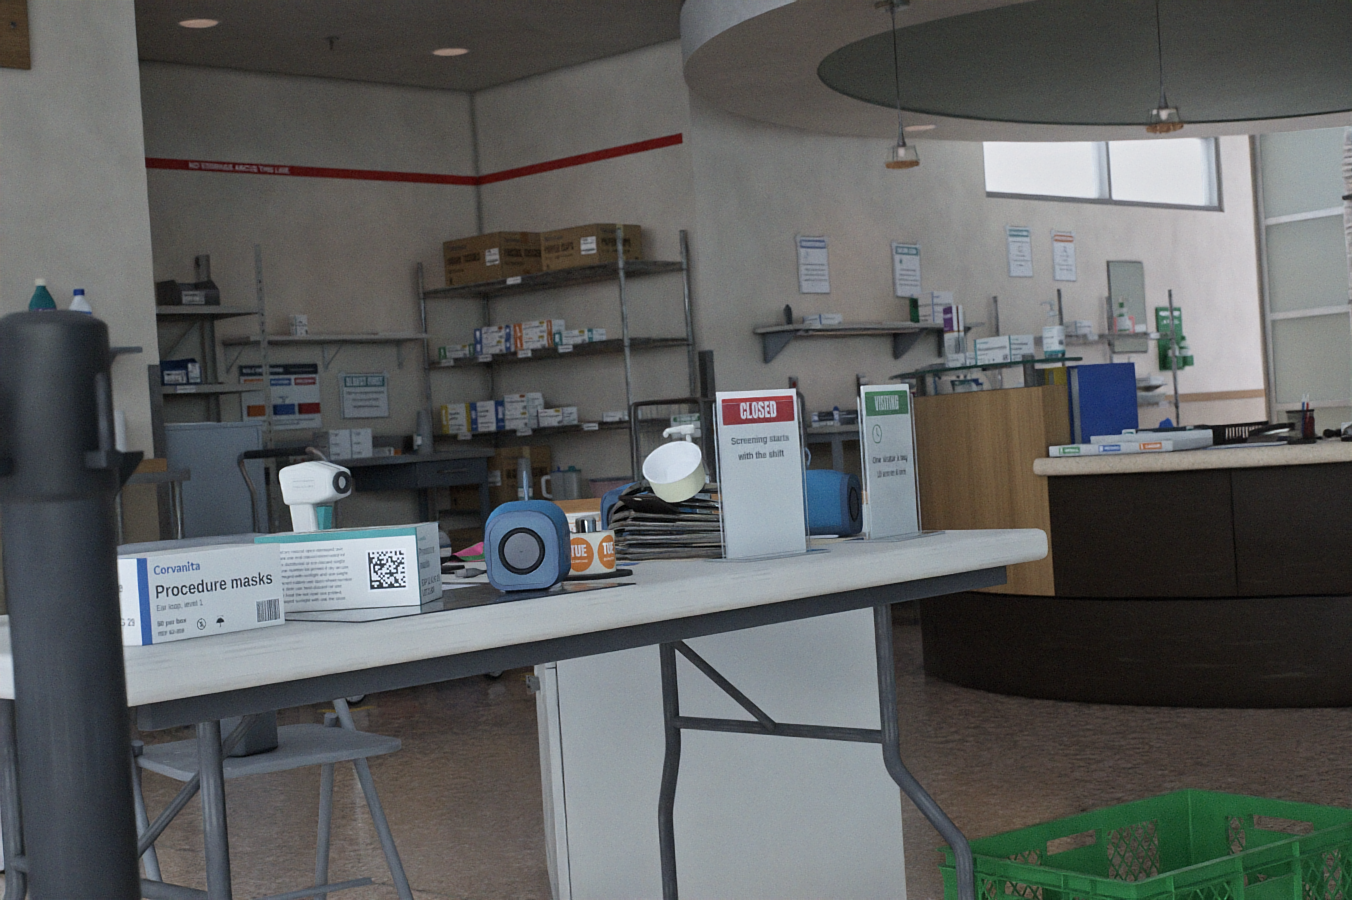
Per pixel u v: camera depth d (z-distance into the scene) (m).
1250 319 13.587
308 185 10.067
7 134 7.203
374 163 10.366
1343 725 5.535
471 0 8.636
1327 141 13.155
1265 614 5.914
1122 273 12.442
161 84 9.488
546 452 10.430
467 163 10.811
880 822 3.678
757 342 10.027
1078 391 6.518
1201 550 5.989
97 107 7.462
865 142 10.697
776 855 3.659
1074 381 6.540
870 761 3.676
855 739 2.932
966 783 5.046
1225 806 3.451
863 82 8.822
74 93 7.397
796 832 3.663
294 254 9.992
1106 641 6.206
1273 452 5.824
